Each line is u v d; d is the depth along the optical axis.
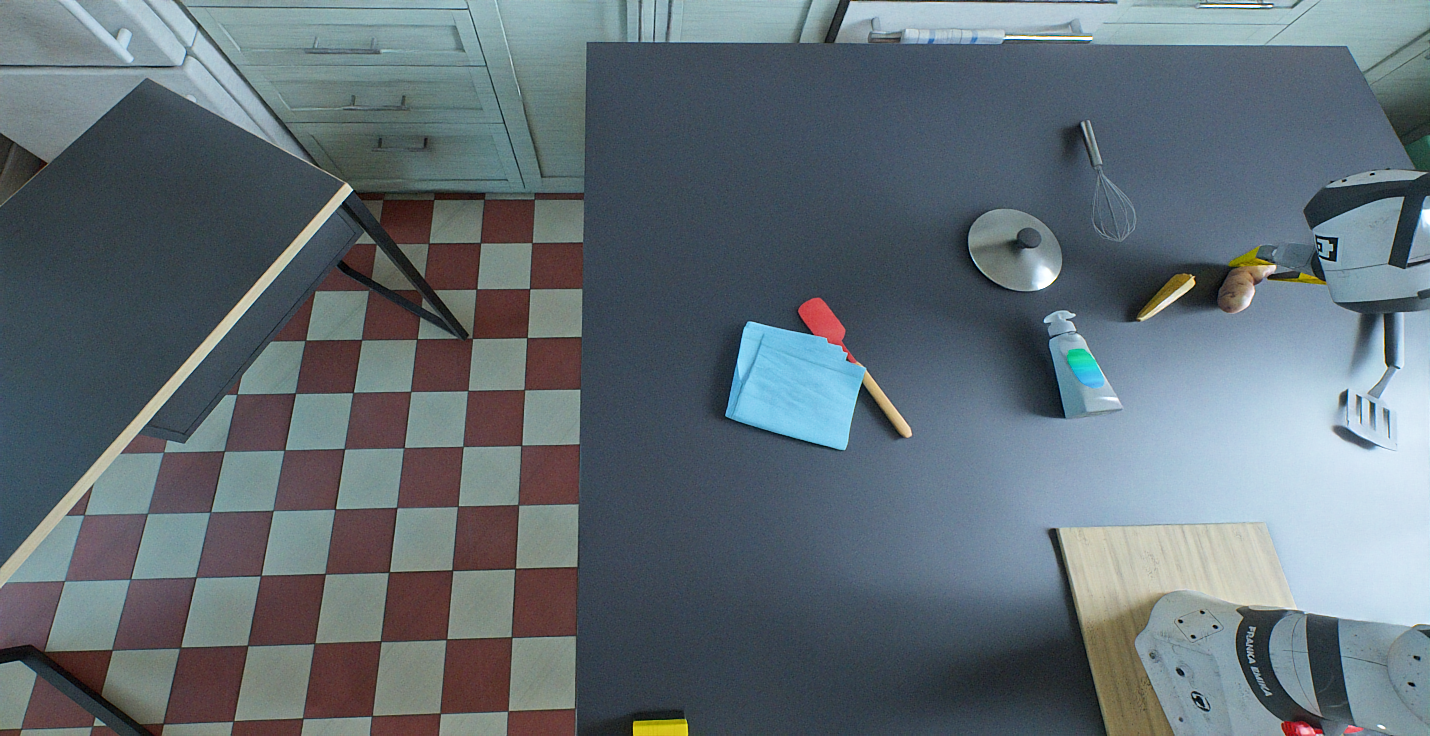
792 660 0.756
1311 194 1.034
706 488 0.827
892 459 0.850
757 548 0.802
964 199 1.007
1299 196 1.032
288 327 1.725
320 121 1.486
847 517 0.820
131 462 1.579
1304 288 0.969
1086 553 0.805
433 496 1.574
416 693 1.416
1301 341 0.935
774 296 0.933
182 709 1.390
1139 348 0.922
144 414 0.857
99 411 0.849
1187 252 0.985
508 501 1.576
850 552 0.804
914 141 1.046
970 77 1.101
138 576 1.485
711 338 0.905
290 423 1.630
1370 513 0.845
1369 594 0.807
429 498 1.572
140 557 1.500
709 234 0.968
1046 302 0.945
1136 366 0.912
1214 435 0.877
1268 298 0.960
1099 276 0.964
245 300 0.922
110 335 0.889
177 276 0.925
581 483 0.824
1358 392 0.905
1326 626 0.603
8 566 0.781
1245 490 0.851
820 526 0.814
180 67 1.196
